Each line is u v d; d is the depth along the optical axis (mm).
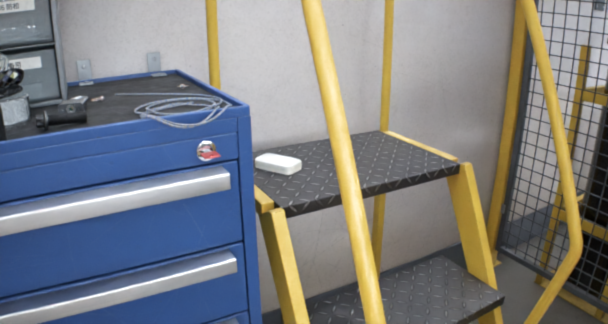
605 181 1344
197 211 630
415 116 1439
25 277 530
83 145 523
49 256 540
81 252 561
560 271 779
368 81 1301
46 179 511
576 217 740
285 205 776
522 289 1714
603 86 1529
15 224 475
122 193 535
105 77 909
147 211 592
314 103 1234
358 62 1263
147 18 945
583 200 1587
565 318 1521
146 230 600
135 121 548
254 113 1153
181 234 629
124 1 908
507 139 1669
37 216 487
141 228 595
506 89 1641
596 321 1486
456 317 851
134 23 934
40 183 508
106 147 538
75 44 885
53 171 512
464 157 1632
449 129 1542
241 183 652
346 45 1225
